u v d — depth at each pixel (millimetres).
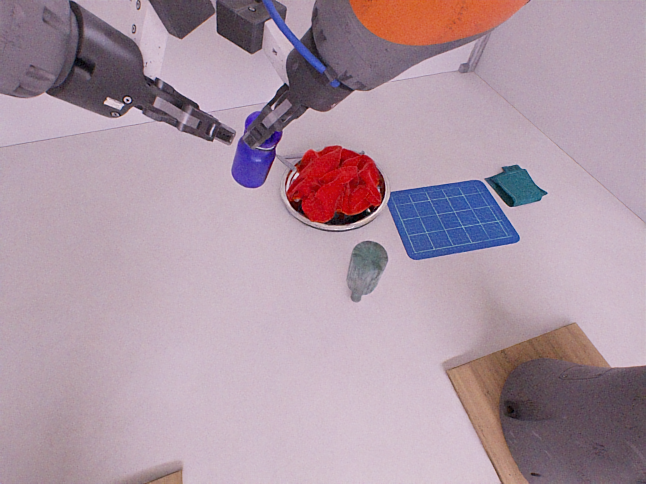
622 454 323
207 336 568
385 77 262
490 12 192
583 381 401
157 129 915
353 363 544
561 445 391
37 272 639
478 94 1043
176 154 853
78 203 748
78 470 454
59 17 186
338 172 716
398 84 1074
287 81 328
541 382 457
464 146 887
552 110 883
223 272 645
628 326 589
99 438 477
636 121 701
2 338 562
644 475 307
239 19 278
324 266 656
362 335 573
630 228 724
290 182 791
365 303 609
